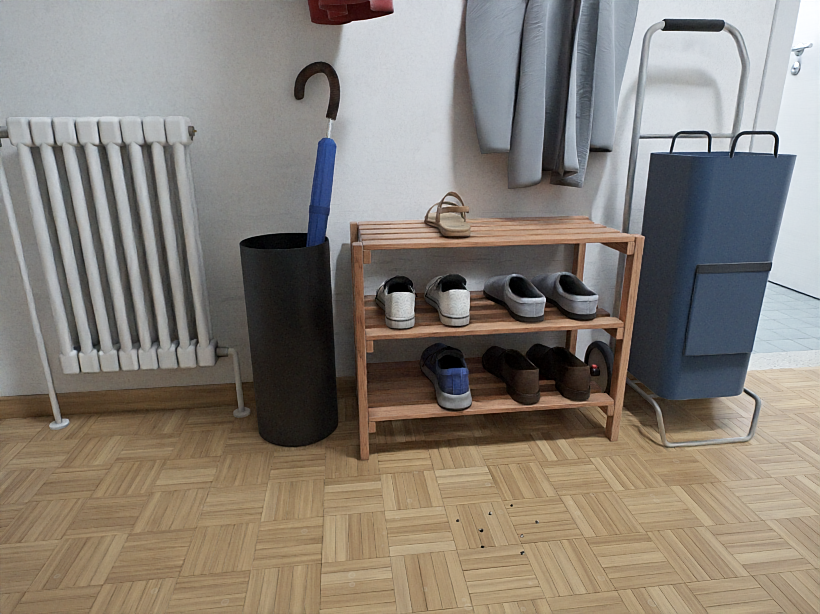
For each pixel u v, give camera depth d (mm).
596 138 1294
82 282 1286
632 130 1293
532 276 1484
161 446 1284
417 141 1337
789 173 1120
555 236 1142
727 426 1354
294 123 1290
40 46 1179
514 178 1283
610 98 1272
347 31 1243
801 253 2421
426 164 1357
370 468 1195
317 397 1262
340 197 1356
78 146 1190
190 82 1236
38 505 1084
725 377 1263
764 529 1006
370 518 1041
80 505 1083
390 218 1387
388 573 911
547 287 1332
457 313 1161
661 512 1052
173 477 1169
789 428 1343
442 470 1187
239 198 1327
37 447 1284
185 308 1308
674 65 1356
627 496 1098
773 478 1152
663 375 1263
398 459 1227
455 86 1308
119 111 1237
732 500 1085
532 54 1191
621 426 1357
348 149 1323
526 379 1226
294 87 1248
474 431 1339
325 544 976
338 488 1129
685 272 1173
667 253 1215
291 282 1155
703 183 1108
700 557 941
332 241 1387
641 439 1300
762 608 840
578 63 1267
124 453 1257
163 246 1340
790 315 2154
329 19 1131
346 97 1286
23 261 1243
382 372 1414
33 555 955
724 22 1264
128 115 1241
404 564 930
